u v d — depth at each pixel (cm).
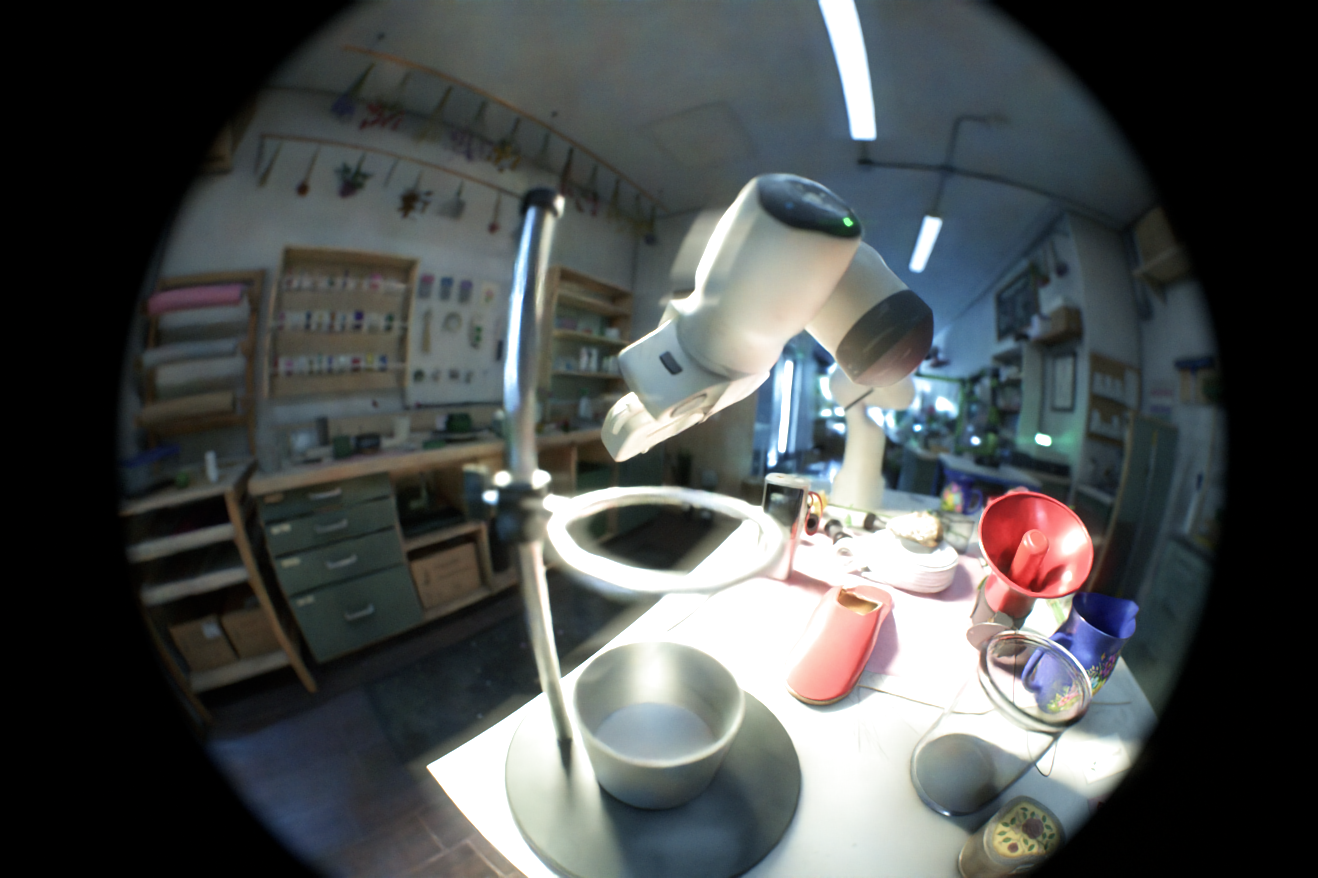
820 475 500.4
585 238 234.1
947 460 139.5
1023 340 167.9
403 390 142.6
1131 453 56.8
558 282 203.0
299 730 33.9
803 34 53.9
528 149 152.3
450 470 150.6
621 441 30.0
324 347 96.1
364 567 86.4
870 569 48.6
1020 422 171.7
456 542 138.5
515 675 105.9
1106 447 88.1
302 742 30.7
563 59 76.6
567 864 7.9
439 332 152.1
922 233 197.4
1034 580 22.5
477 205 148.3
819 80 82.0
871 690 23.6
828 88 86.0
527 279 12.4
